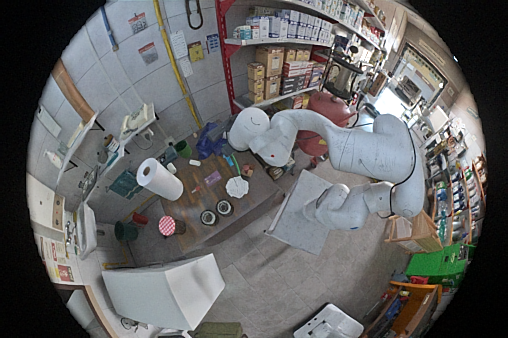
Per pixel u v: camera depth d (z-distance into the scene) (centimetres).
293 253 110.8
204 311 46.1
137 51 26.5
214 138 37.1
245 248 113.5
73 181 31.0
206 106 90.4
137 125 46.0
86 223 37.5
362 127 184.0
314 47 83.8
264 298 91.5
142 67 36.5
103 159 46.1
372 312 61.2
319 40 59.9
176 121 82.8
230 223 56.6
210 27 39.8
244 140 28.3
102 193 63.7
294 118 28.8
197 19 31.0
